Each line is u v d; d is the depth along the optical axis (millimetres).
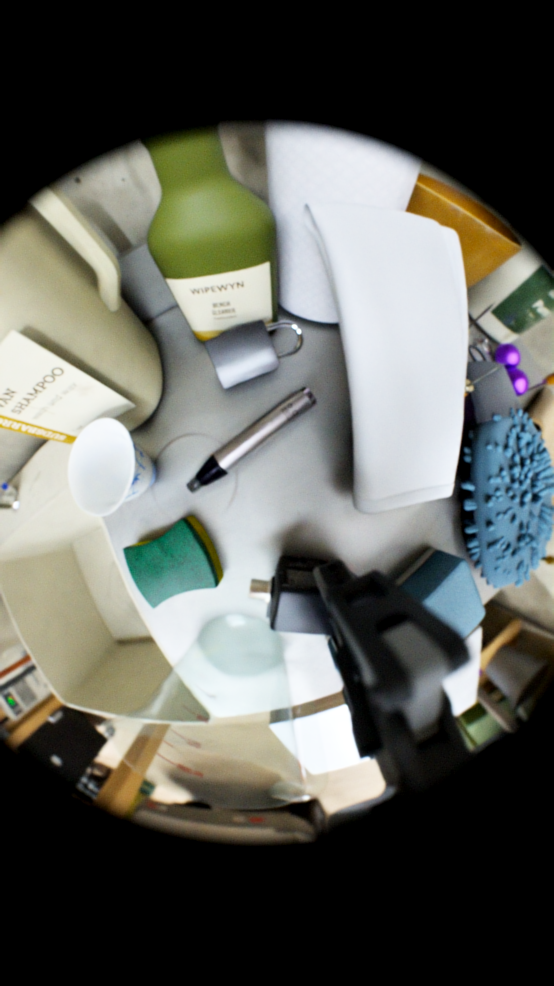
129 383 153
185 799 976
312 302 169
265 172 82
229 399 204
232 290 129
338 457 192
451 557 141
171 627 199
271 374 202
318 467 194
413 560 180
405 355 101
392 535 184
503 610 541
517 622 436
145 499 208
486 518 135
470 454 154
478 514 144
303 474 195
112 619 573
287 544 193
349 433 192
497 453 128
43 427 125
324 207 61
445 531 177
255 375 180
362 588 73
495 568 127
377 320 91
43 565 454
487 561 134
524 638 390
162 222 68
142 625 562
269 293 142
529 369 163
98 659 458
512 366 147
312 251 113
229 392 205
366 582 74
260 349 171
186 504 203
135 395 168
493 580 132
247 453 182
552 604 279
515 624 437
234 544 197
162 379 204
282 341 203
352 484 190
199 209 62
